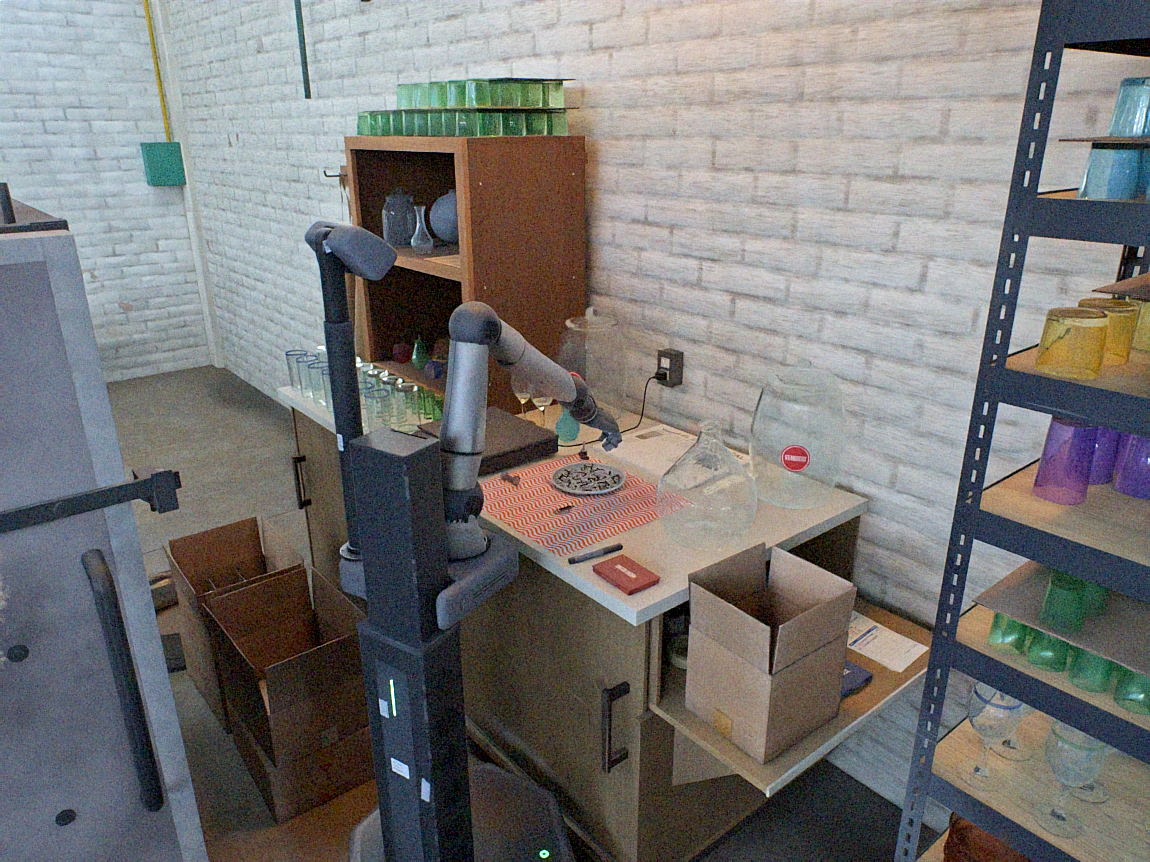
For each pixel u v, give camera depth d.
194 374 6.495
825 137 2.048
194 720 2.711
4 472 1.241
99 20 5.660
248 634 2.525
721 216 2.351
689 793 1.976
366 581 1.580
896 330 2.014
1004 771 1.523
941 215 1.865
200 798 2.396
